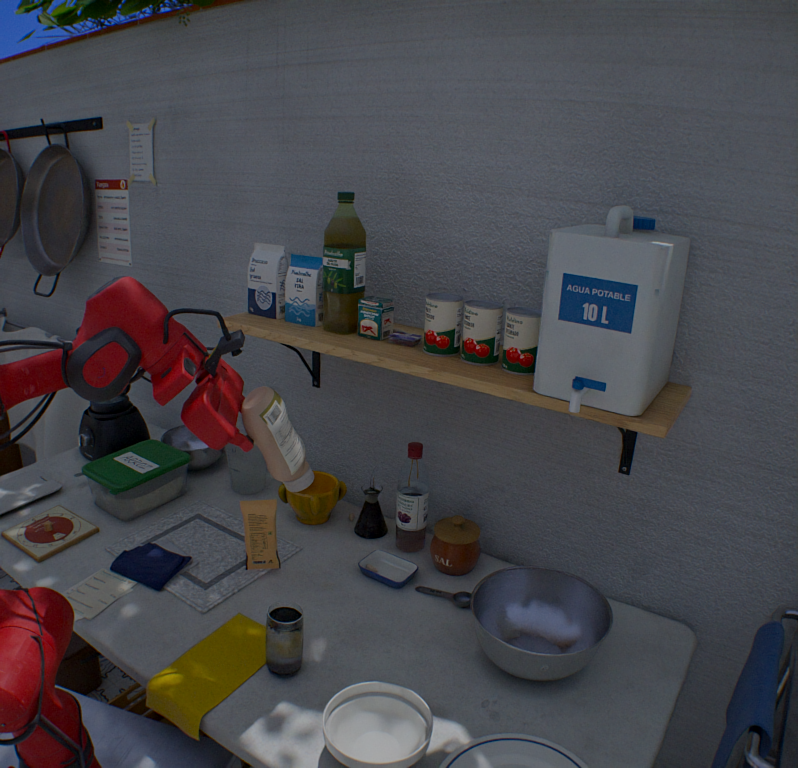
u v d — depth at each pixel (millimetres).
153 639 1183
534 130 1197
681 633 1255
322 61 1407
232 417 964
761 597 1196
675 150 1067
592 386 982
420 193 1372
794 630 1172
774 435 1107
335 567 1449
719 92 995
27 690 760
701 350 1144
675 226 1107
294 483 1073
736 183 1026
